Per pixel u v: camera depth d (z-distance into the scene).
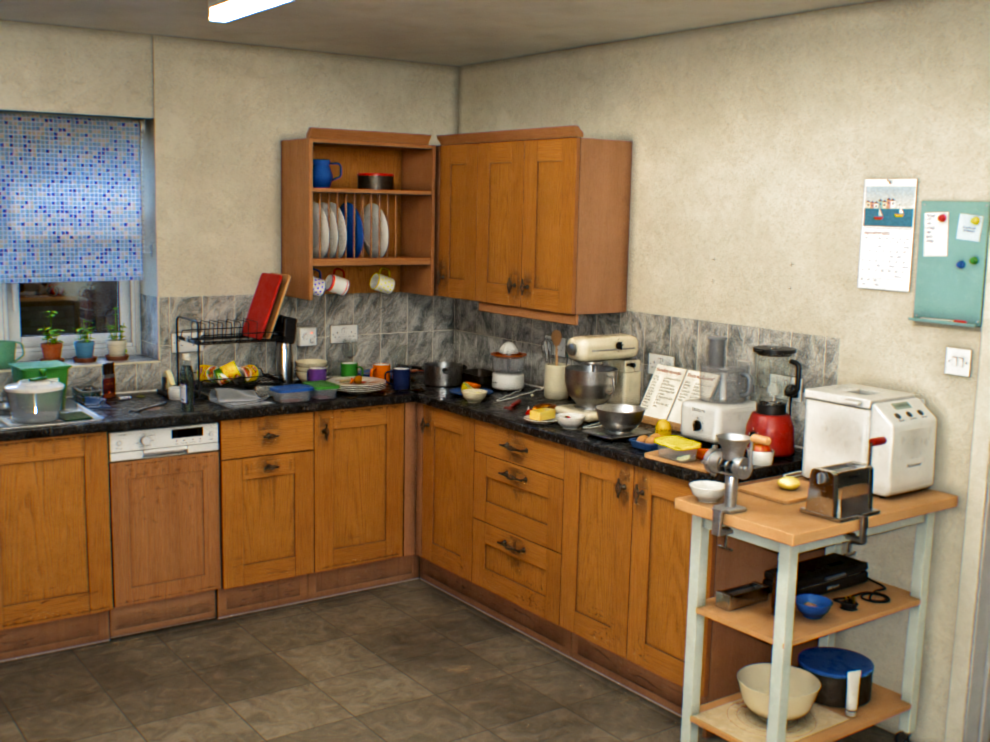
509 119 5.312
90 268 4.748
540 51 5.007
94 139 4.686
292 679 4.113
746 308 4.186
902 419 3.428
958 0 3.396
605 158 4.556
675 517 3.746
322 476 4.819
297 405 4.679
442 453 4.916
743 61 4.114
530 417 4.390
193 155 4.896
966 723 3.540
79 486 4.220
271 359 5.244
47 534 4.173
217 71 4.908
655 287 4.579
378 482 4.997
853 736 3.747
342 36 4.680
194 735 3.656
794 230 3.977
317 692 4.008
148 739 3.619
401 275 5.568
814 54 3.851
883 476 3.418
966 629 3.505
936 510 3.428
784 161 3.992
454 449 4.834
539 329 5.233
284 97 5.108
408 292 5.524
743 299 4.195
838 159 3.802
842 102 3.772
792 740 3.347
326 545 4.875
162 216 4.852
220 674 4.140
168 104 4.802
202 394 4.791
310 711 3.855
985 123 3.354
